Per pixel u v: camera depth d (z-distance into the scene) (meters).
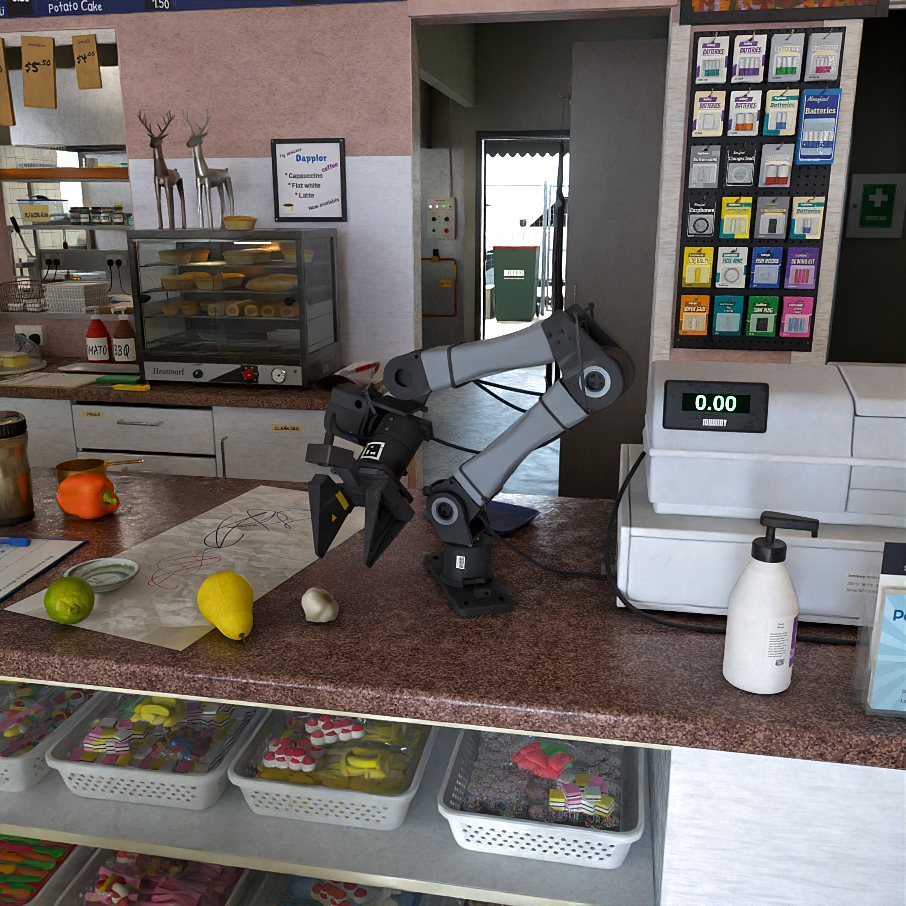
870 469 1.050
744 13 2.714
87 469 1.615
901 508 1.055
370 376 3.046
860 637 1.047
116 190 8.500
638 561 1.090
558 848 1.061
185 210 3.231
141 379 2.893
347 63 2.996
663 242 2.945
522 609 1.120
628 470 1.318
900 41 5.525
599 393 1.019
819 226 2.793
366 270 3.165
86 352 3.459
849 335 6.028
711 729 0.876
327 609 1.066
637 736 0.892
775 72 2.699
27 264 5.711
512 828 1.051
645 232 3.930
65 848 1.399
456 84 6.748
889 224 5.676
